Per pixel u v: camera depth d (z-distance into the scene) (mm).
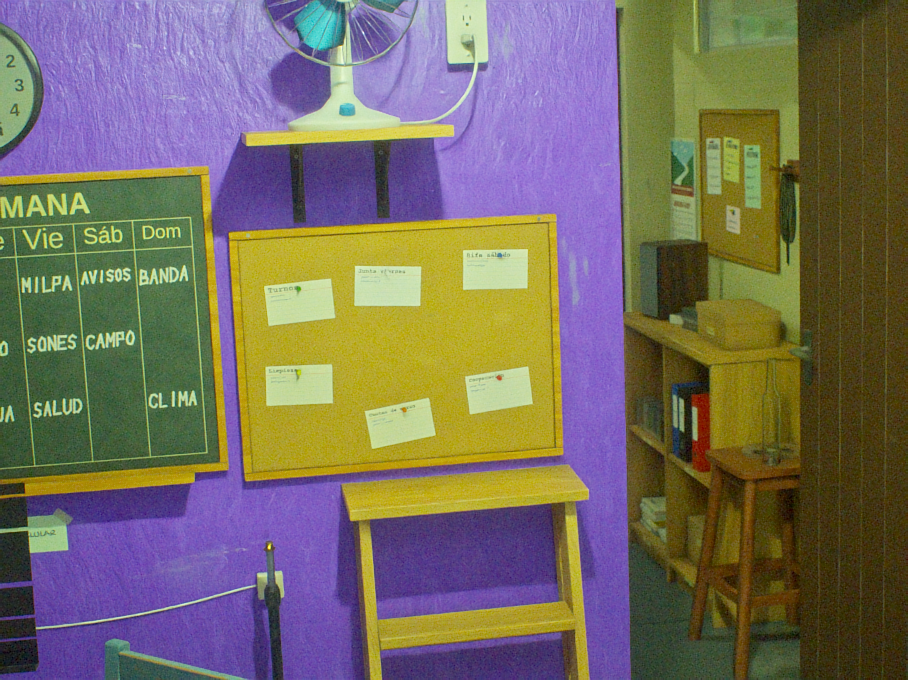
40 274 2704
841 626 3965
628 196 5946
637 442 5590
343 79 2607
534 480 2862
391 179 2804
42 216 2689
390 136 2542
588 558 2992
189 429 2796
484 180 2836
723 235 5283
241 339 2782
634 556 5499
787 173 4588
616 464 2971
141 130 2710
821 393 3986
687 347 4747
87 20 2663
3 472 2747
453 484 2852
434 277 2834
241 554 2865
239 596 2877
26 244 2691
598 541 2990
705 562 4567
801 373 4102
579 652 2821
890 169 3524
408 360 2850
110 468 2781
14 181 2666
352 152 2784
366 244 2801
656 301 5297
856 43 3641
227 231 2766
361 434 2856
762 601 4316
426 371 2859
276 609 2781
